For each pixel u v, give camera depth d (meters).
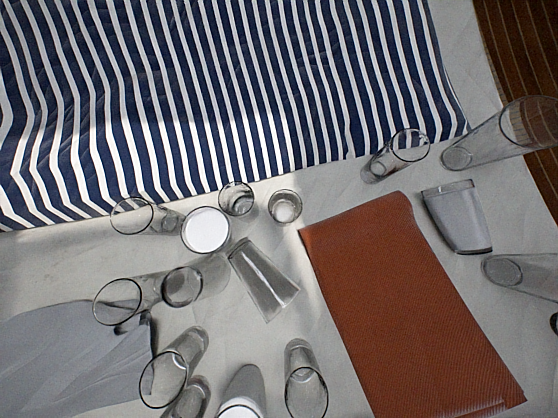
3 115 0.537
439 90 0.554
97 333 0.412
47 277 0.507
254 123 0.534
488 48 1.347
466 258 0.515
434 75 0.558
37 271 0.510
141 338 0.429
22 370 0.393
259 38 0.577
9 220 0.500
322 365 0.474
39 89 0.537
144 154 0.504
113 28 0.539
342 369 0.474
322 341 0.482
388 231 0.513
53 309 0.451
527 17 1.374
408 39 0.570
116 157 0.493
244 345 0.480
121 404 0.466
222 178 0.528
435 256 0.512
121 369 0.451
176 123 0.518
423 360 0.474
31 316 0.451
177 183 0.504
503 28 1.366
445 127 0.542
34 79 0.539
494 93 0.588
